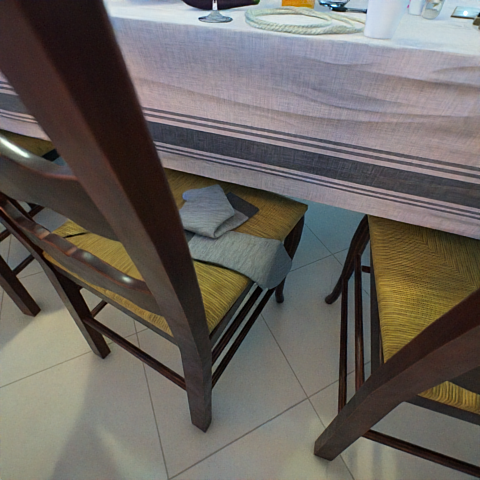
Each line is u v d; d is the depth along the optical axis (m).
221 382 0.790
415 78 0.375
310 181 0.564
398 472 0.664
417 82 0.378
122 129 0.130
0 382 0.773
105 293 0.476
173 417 0.728
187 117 0.552
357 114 0.439
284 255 0.615
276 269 0.616
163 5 0.714
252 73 0.442
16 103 0.684
